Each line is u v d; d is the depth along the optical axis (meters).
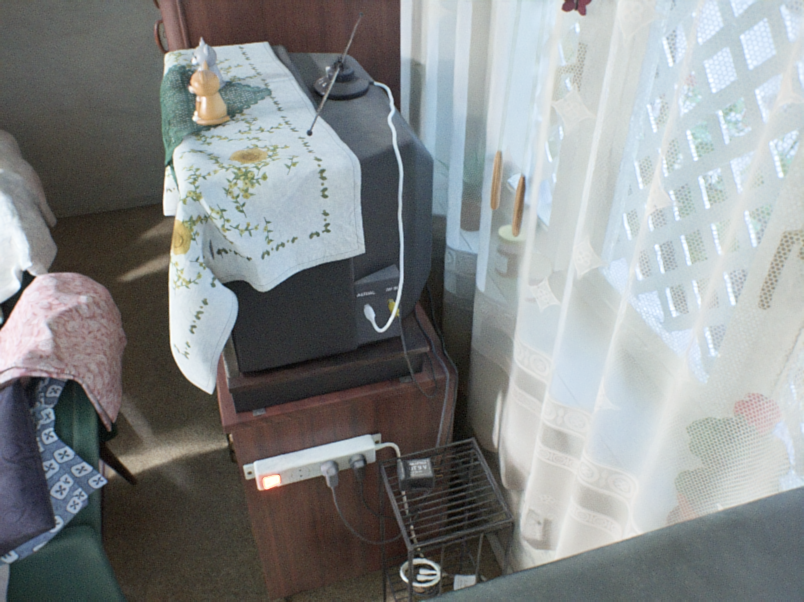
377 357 1.351
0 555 1.209
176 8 1.550
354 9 1.669
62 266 3.061
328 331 1.291
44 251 1.831
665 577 0.229
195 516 2.053
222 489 2.129
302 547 1.640
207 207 1.042
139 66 3.086
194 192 1.031
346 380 1.369
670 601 0.223
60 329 1.420
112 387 1.432
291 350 1.292
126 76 3.095
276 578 1.686
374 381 1.395
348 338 1.317
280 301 1.216
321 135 1.160
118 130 3.227
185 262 1.056
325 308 1.256
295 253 1.148
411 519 1.708
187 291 1.076
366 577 1.900
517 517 1.746
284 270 1.145
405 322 1.433
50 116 3.100
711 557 0.235
